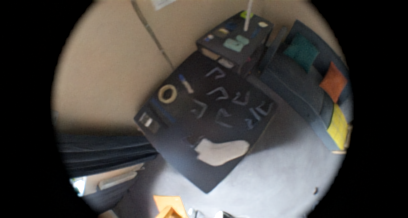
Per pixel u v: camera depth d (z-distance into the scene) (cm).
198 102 51.8
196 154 46.4
